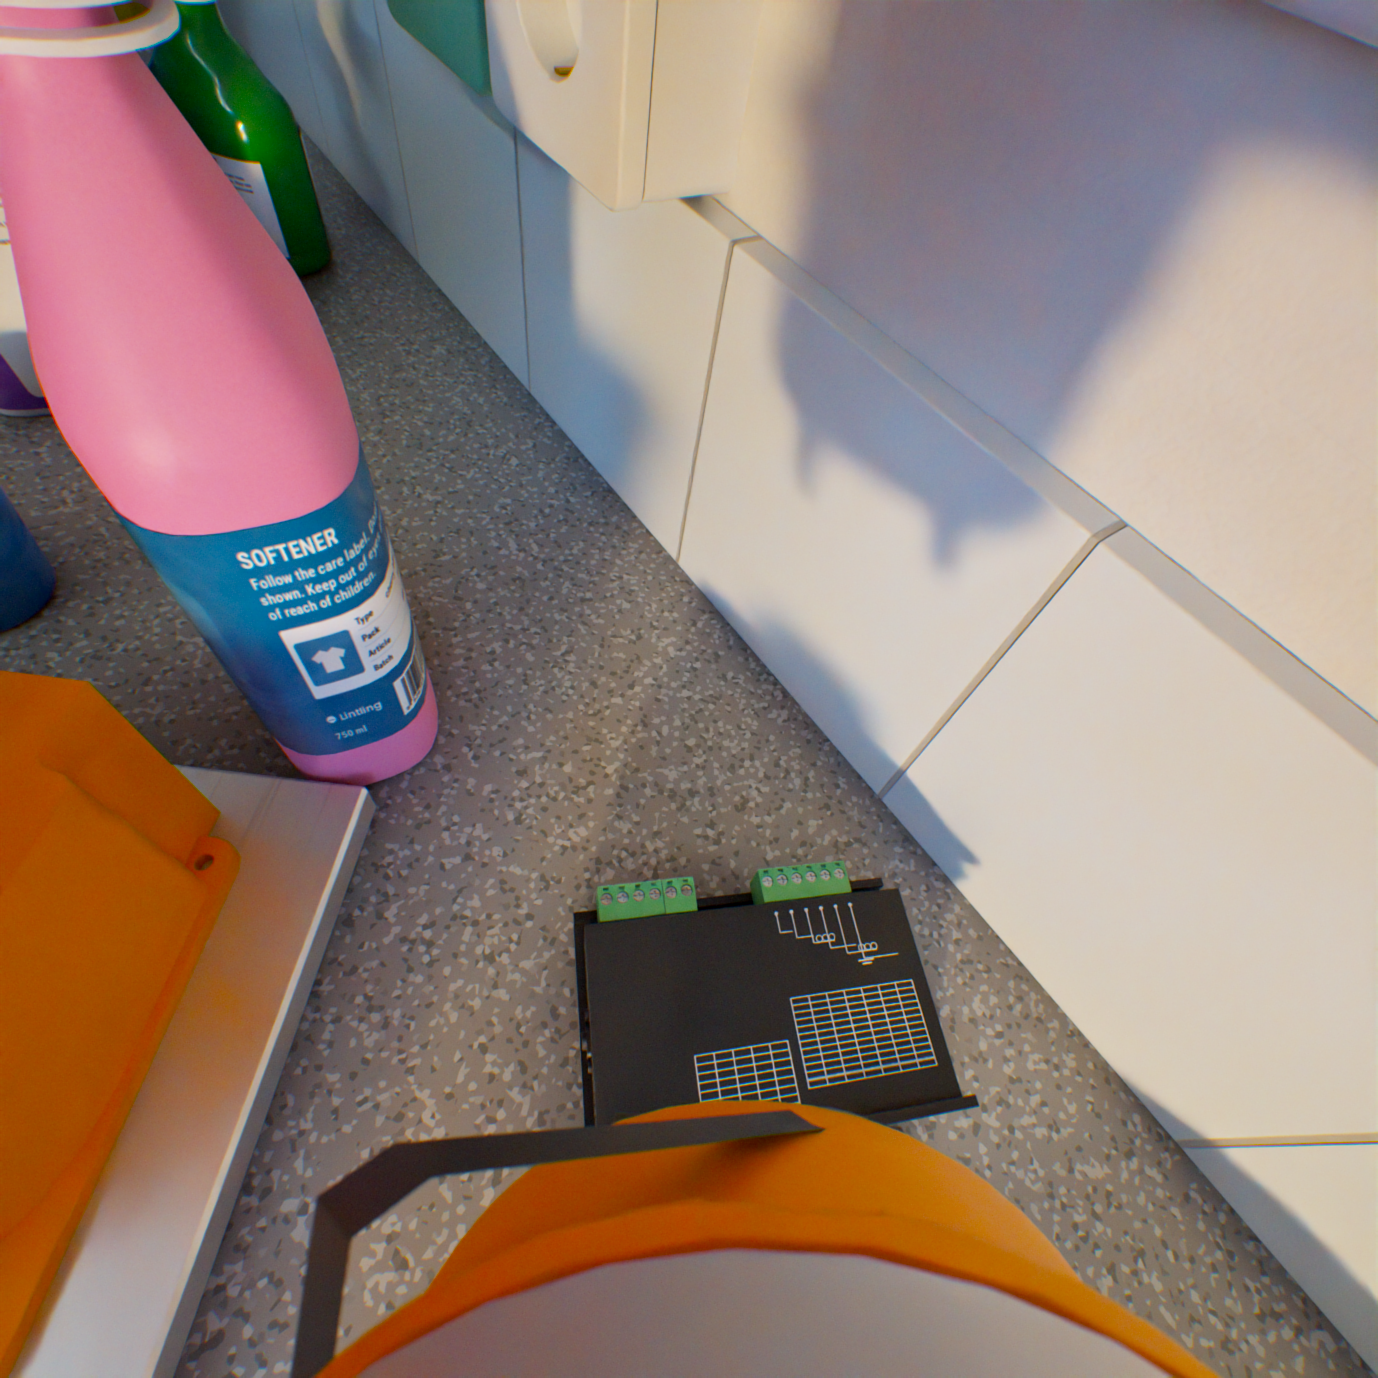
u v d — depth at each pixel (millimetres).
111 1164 174
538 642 303
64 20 104
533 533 339
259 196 382
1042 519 178
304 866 221
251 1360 171
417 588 309
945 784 252
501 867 247
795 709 306
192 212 124
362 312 415
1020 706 209
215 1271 178
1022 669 203
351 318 410
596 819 263
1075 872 219
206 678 268
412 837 248
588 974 202
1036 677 200
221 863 213
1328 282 128
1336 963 165
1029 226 165
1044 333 172
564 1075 215
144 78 120
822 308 210
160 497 139
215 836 221
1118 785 193
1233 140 130
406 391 382
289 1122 197
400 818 251
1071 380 172
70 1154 168
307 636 183
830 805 283
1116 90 141
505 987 226
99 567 288
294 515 155
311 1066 205
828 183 203
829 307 211
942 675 230
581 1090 213
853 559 241
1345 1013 169
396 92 375
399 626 208
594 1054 191
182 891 195
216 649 184
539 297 343
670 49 190
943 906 266
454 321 426
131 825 175
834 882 233
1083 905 223
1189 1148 230
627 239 268
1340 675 152
